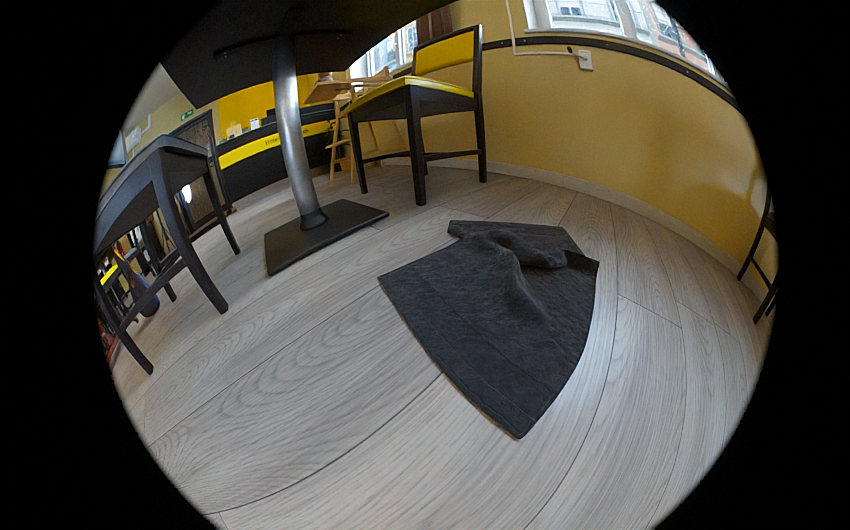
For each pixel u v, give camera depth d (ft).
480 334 0.800
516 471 0.344
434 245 1.446
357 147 2.463
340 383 0.640
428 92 1.535
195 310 0.890
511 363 0.671
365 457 0.410
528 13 1.198
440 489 0.325
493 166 3.735
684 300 0.653
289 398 0.548
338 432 0.473
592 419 0.412
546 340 0.728
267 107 6.322
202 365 0.520
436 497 0.301
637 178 1.848
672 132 0.918
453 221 1.742
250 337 0.776
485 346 0.749
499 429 0.481
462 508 0.260
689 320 0.519
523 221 1.721
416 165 1.869
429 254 1.328
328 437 0.450
